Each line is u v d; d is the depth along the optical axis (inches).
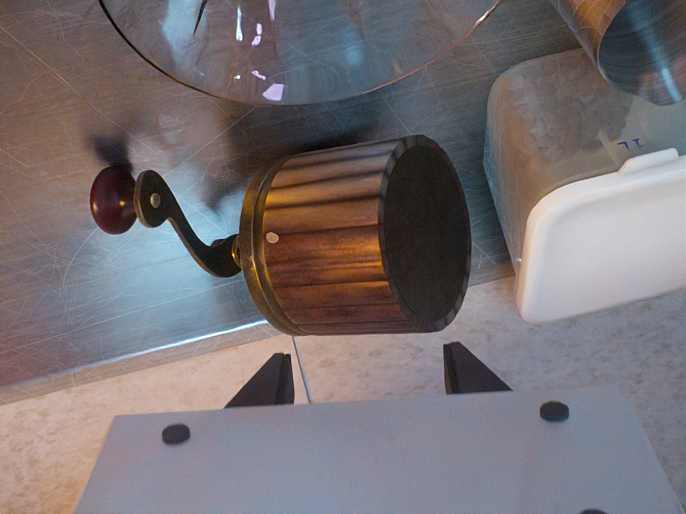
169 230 23.44
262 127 21.47
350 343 23.67
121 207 20.83
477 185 24.98
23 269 23.27
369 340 23.68
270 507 7.40
